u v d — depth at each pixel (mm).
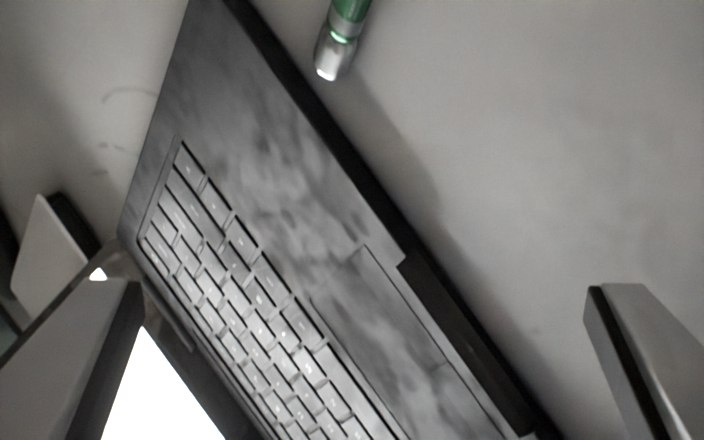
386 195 257
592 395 243
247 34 250
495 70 205
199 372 414
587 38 182
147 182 355
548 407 260
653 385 82
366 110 247
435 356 269
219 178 309
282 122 261
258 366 375
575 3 180
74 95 389
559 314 234
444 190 241
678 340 87
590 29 181
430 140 234
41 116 431
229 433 413
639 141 187
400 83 231
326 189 263
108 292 94
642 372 85
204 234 343
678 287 200
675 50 170
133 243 403
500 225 232
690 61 169
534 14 189
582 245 215
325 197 266
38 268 496
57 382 78
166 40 306
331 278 290
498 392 260
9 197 545
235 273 342
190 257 365
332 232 274
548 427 257
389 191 260
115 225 438
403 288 262
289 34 254
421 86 226
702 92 170
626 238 204
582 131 196
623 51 178
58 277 481
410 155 244
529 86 200
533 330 246
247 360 383
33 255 491
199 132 301
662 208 192
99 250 411
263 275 325
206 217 334
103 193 427
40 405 75
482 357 259
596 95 188
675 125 178
